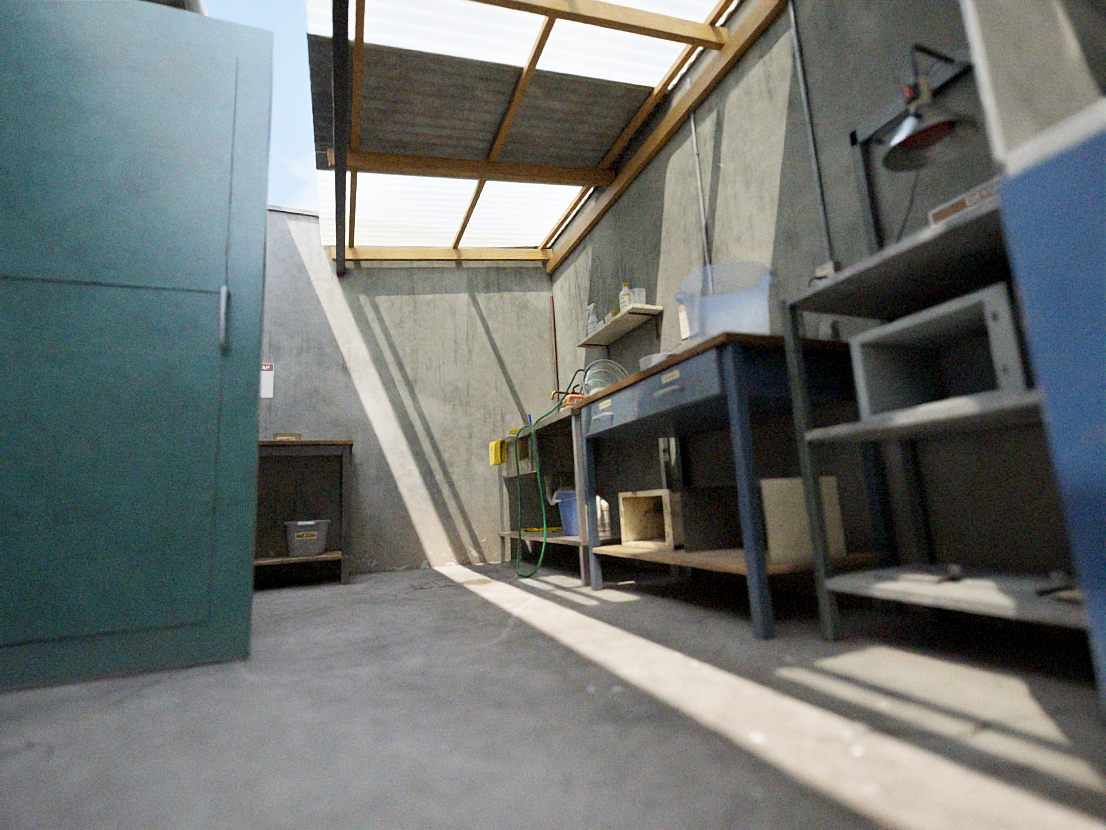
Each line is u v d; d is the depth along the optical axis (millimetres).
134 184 1661
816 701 1014
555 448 3483
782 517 1635
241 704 1175
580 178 3413
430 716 1046
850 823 639
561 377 4366
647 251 3151
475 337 4251
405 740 942
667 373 1871
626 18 2267
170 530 1536
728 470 2468
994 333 1128
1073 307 682
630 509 2445
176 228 1680
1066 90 883
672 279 2908
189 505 1562
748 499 1517
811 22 2058
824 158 1995
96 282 1581
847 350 1772
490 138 3060
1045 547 1355
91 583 1454
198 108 1766
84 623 1434
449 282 4251
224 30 1844
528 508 4166
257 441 1664
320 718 1068
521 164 3266
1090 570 663
